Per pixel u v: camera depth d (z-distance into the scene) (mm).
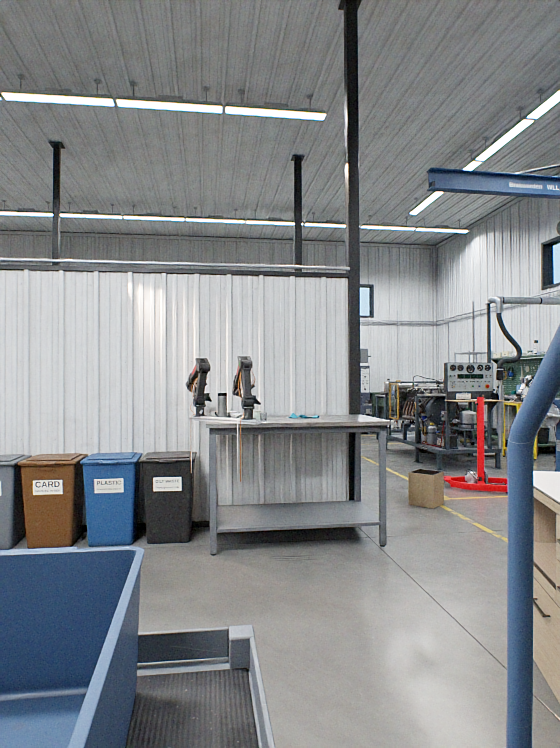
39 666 507
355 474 4145
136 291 3999
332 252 11889
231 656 563
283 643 2236
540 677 1954
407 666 2046
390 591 2787
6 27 4595
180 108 5607
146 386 4002
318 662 2082
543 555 2132
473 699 1825
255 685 498
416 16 4494
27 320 3862
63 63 5137
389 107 6023
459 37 4772
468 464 6984
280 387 4150
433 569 3108
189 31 4681
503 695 1845
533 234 8575
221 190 8686
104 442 3953
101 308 3960
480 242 10260
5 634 503
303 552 3434
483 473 5412
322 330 4187
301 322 4178
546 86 5562
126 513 3578
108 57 5062
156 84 5544
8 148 7024
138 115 6186
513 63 5152
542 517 2307
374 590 2802
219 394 3645
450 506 4664
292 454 4140
